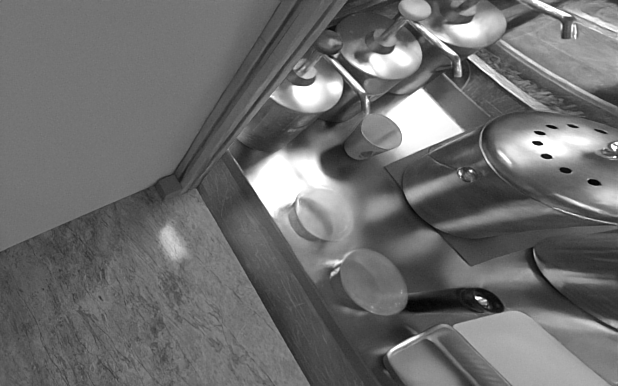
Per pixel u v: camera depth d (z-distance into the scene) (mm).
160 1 405
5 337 839
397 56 955
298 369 825
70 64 431
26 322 852
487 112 1134
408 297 914
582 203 784
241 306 873
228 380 814
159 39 461
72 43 402
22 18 347
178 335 847
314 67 915
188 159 870
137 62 483
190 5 431
